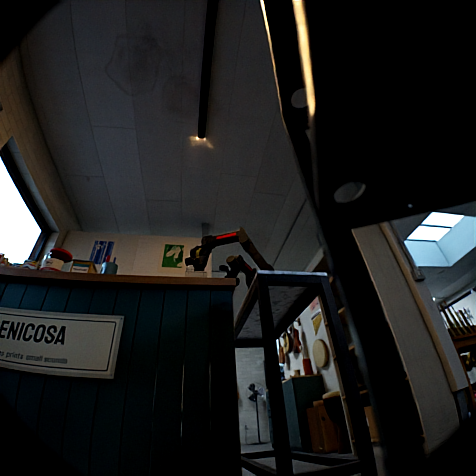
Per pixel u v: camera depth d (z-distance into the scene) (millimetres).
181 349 930
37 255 2401
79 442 679
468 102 312
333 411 2353
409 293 1897
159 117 2188
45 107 1989
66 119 2101
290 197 3050
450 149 377
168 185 2786
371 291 391
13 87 1646
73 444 670
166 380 854
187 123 2253
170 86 1991
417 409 1367
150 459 697
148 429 751
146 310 1001
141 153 2452
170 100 2081
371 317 368
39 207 2361
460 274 5188
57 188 2550
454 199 442
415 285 1888
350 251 441
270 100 2142
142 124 2223
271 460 2357
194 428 777
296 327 4114
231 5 1586
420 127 346
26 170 2018
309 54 243
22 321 862
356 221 473
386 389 308
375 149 374
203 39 1745
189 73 1926
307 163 609
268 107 2189
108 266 1122
